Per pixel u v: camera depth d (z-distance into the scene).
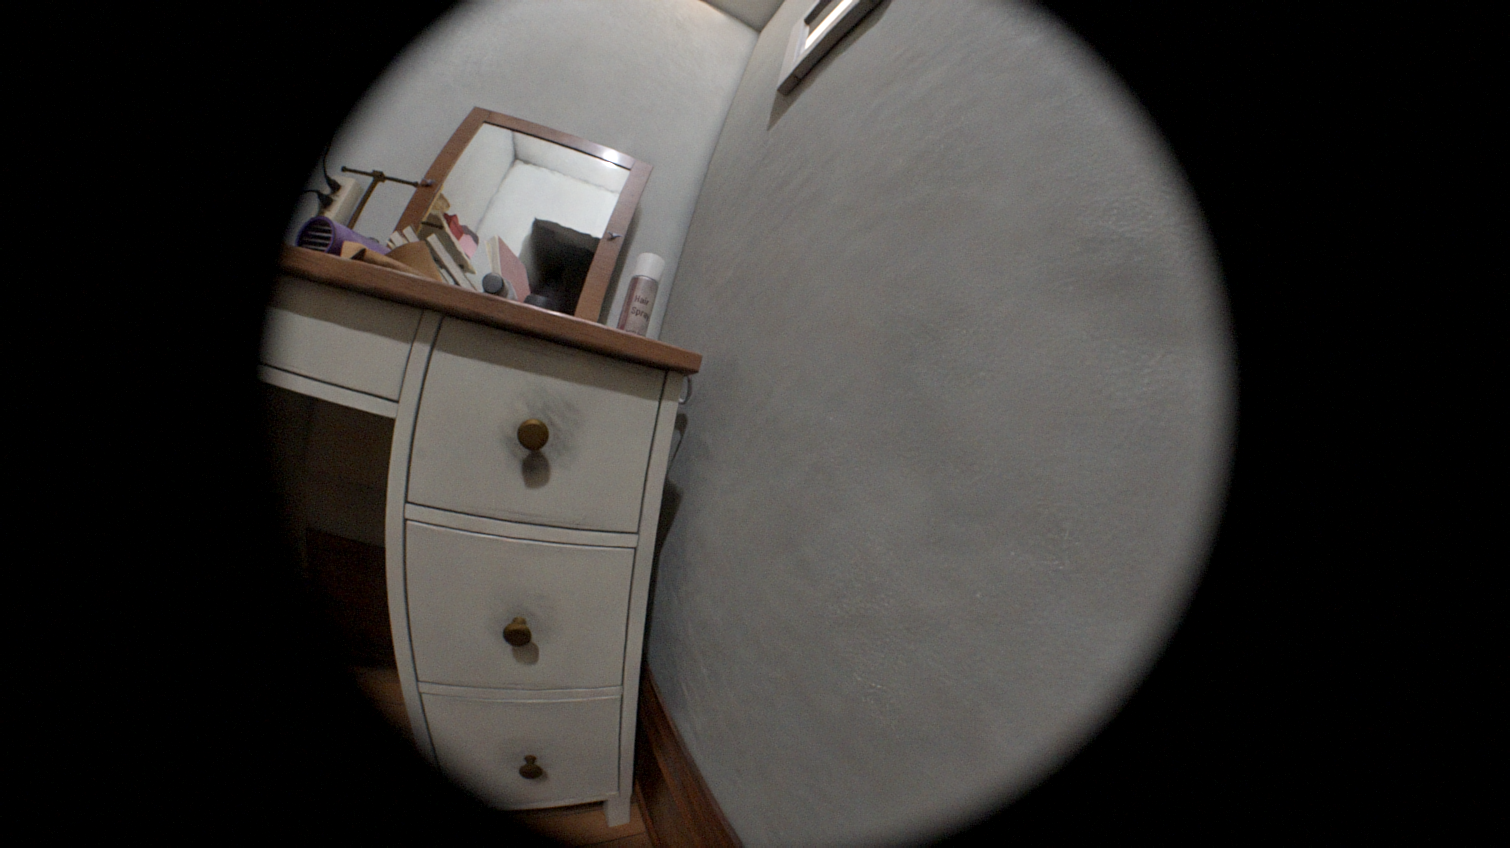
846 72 0.264
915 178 0.167
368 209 0.357
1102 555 0.063
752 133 0.517
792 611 0.181
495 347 0.225
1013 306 0.110
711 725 0.214
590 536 0.260
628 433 0.287
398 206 0.398
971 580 0.101
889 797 0.079
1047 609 0.072
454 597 0.185
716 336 0.401
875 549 0.145
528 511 0.233
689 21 0.789
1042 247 0.099
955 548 0.111
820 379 0.214
